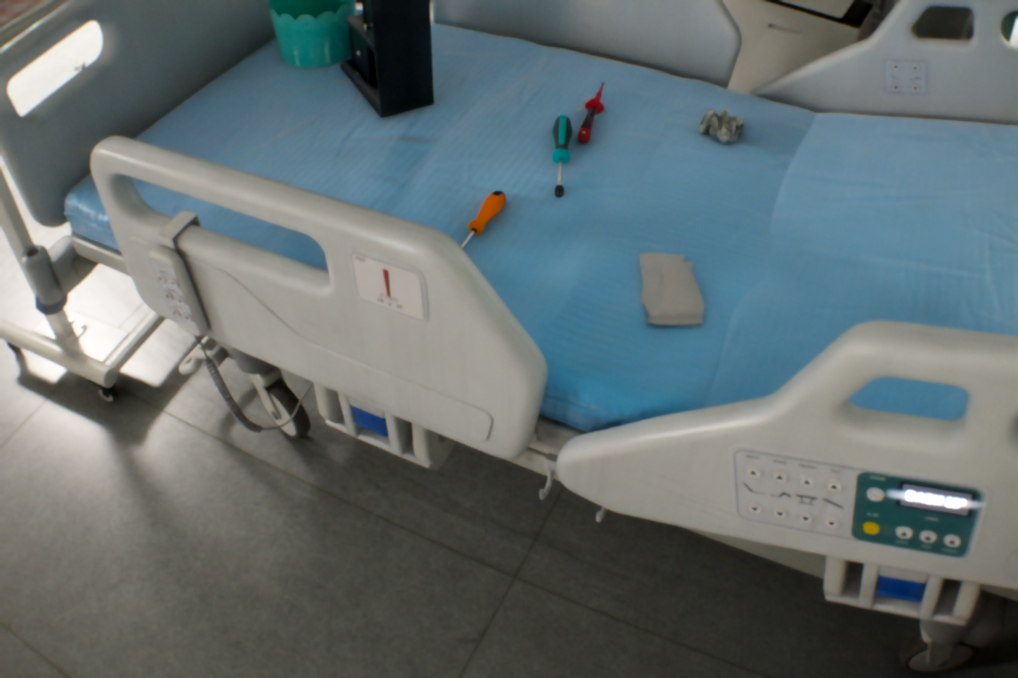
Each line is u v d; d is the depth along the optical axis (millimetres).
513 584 1517
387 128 1458
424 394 1049
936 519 782
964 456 714
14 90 2957
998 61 1313
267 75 1616
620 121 1469
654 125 1463
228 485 1670
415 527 1605
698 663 1395
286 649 1418
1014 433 682
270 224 1271
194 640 1422
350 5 1581
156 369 1898
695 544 1569
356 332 1033
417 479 1685
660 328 1103
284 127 1470
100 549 1551
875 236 1176
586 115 1483
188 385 1863
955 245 1115
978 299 1020
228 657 1402
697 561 1543
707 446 873
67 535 1570
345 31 1604
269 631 1442
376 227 901
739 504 911
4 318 2027
